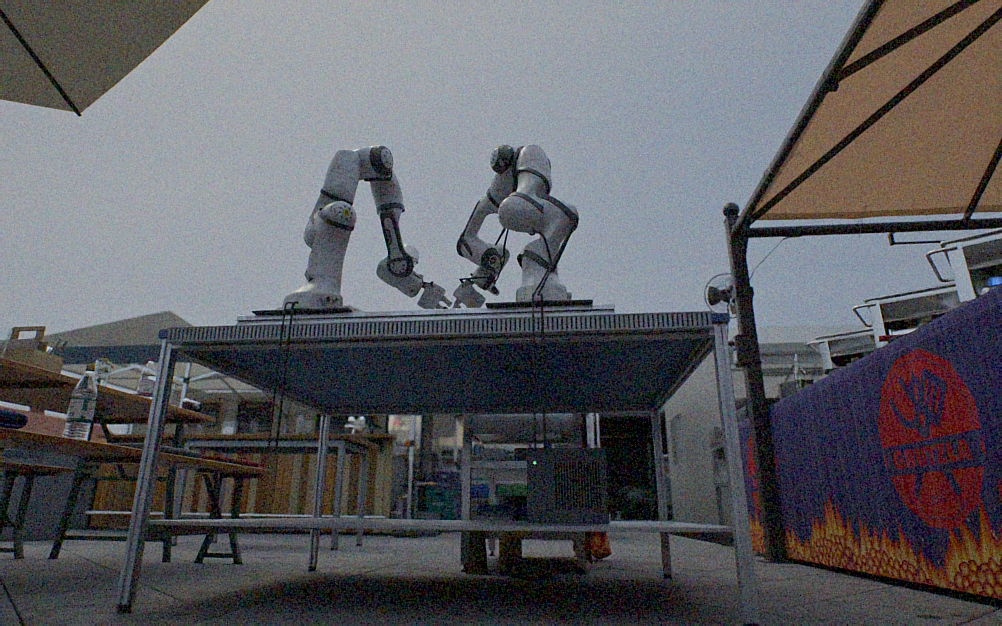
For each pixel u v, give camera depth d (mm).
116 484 7397
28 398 2813
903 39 2667
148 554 3564
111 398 2786
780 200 3848
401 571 2777
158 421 1707
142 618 1481
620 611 1675
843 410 2653
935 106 3409
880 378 2335
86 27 2526
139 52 2570
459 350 1890
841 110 3065
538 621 1515
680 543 5602
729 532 1465
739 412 4550
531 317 1624
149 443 1696
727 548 4774
